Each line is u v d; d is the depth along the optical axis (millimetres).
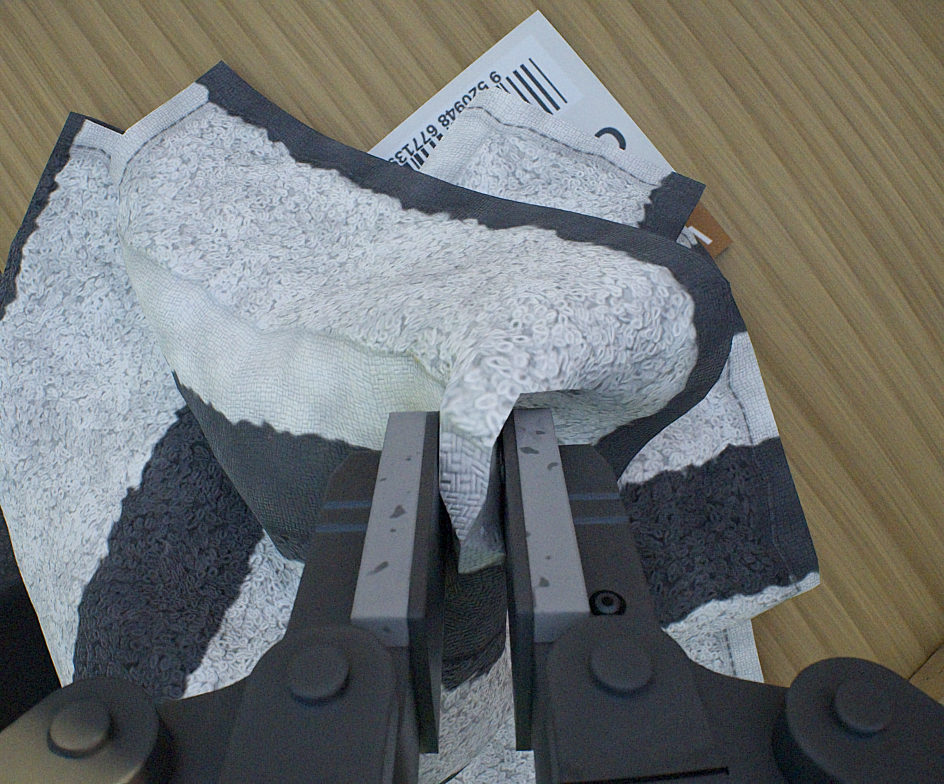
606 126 168
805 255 169
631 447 134
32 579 156
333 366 112
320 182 156
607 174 156
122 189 156
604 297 96
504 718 134
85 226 166
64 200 163
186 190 154
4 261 178
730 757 53
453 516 86
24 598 997
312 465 121
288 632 66
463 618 100
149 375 161
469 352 89
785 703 52
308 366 116
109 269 167
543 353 88
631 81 169
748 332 171
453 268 120
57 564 149
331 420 115
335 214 150
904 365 169
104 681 55
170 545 145
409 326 104
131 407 159
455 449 84
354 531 79
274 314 135
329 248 146
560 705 53
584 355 90
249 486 130
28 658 958
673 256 106
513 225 130
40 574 153
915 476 171
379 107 172
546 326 90
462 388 85
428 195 146
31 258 163
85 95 175
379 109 172
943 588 172
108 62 175
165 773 51
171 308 141
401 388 105
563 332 90
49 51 175
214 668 135
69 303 166
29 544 157
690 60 168
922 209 167
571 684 55
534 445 84
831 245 169
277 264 145
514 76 168
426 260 130
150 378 161
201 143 161
